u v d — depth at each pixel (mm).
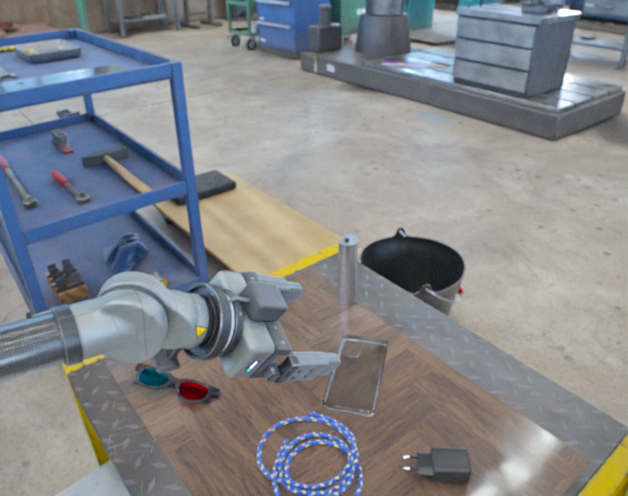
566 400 777
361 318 957
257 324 488
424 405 776
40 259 1783
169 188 1432
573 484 654
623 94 3635
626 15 4813
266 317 494
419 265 1793
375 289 1036
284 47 5441
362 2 5732
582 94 3459
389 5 4567
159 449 713
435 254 1749
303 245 1979
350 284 970
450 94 3705
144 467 688
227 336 459
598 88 3588
